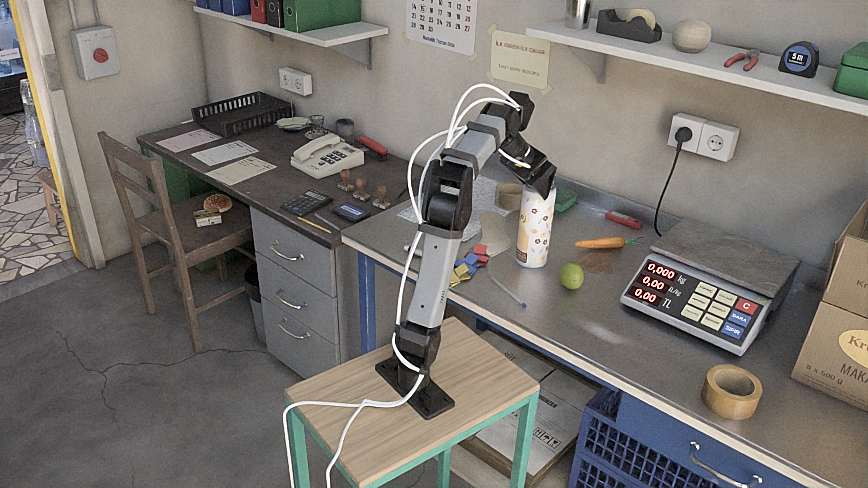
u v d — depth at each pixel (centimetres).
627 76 179.0
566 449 194.2
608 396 182.7
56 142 284.0
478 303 155.1
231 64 307.4
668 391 130.4
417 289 131.1
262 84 296.3
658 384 132.1
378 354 146.7
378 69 242.9
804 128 153.3
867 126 144.0
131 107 304.1
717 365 130.1
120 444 223.1
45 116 280.6
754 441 119.2
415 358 133.9
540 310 152.8
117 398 242.0
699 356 139.9
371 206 216.7
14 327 275.3
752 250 156.9
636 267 170.1
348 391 136.4
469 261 166.3
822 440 119.6
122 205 259.2
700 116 169.4
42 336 271.0
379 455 122.0
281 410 240.1
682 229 164.9
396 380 137.2
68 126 281.0
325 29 227.1
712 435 124.3
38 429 227.1
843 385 127.1
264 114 272.5
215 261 318.9
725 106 164.1
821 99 126.5
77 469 213.0
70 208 302.1
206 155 248.8
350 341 223.8
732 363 138.2
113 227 319.0
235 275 315.1
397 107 243.5
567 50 188.4
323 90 268.7
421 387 134.6
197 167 239.4
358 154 241.5
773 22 149.5
